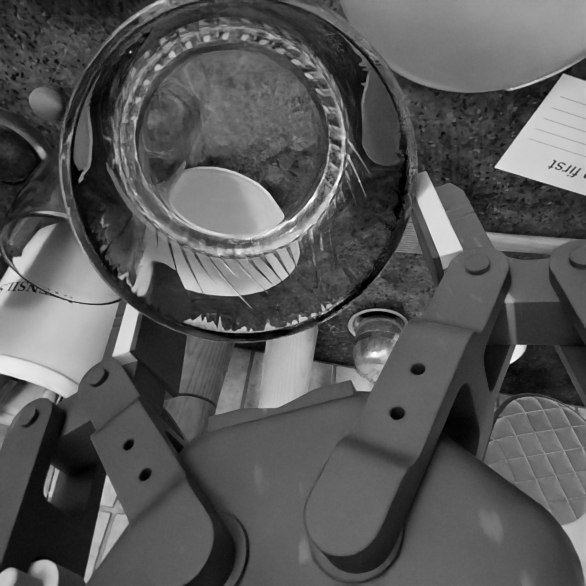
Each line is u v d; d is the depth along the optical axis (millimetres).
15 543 101
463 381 89
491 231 427
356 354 516
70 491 129
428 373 86
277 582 77
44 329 413
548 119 340
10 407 475
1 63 358
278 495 87
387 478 73
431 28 238
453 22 234
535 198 395
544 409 571
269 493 88
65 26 331
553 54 240
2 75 365
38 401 127
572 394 618
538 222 413
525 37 236
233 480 92
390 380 87
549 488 516
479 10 229
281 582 77
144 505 88
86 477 130
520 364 580
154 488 90
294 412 98
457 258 108
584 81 317
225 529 83
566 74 317
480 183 390
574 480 525
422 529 75
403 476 73
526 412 566
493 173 381
